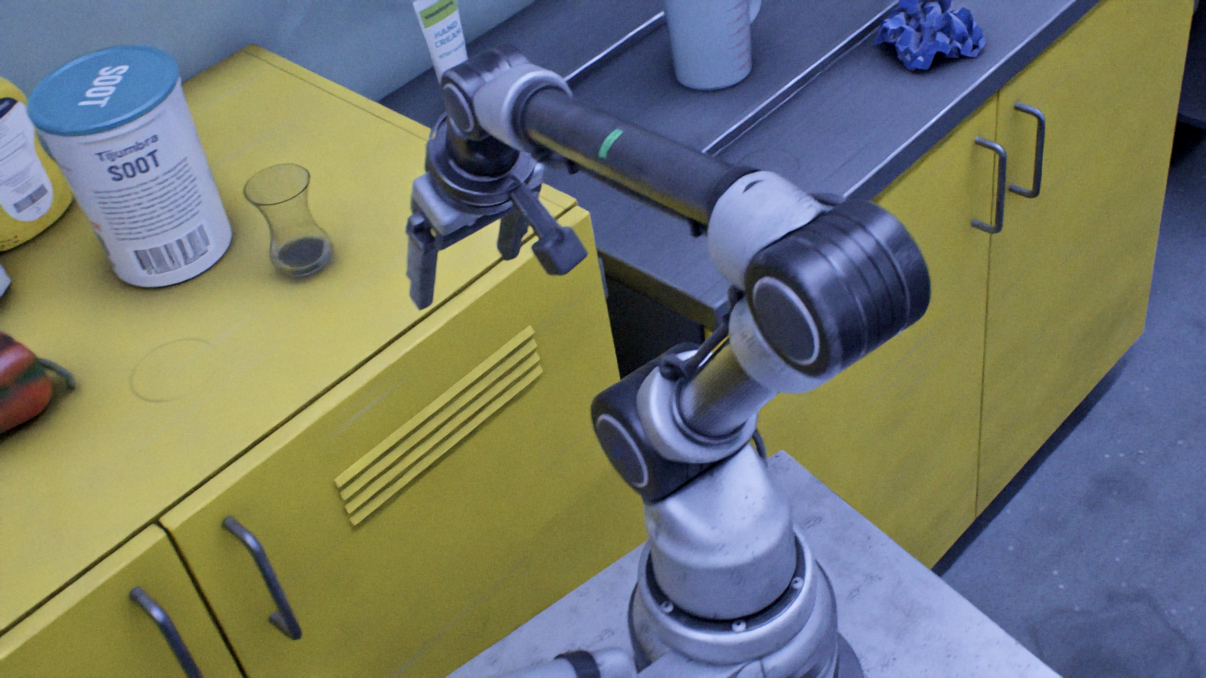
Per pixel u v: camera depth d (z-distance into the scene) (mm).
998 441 2075
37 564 1031
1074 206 1933
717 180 664
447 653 1361
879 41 1655
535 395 1302
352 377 1137
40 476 1098
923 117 1539
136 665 1072
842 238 616
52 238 1329
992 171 1702
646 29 1728
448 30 1608
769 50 1672
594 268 1291
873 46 1654
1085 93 1811
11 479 1100
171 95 1164
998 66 1594
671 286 1395
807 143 1533
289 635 1141
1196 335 2492
